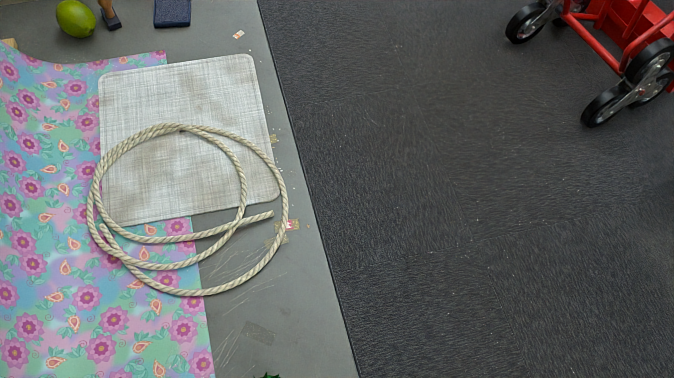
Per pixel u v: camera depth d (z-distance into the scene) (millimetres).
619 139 2052
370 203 1898
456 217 1881
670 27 2325
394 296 1744
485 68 2197
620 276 1796
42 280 846
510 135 2047
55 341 812
